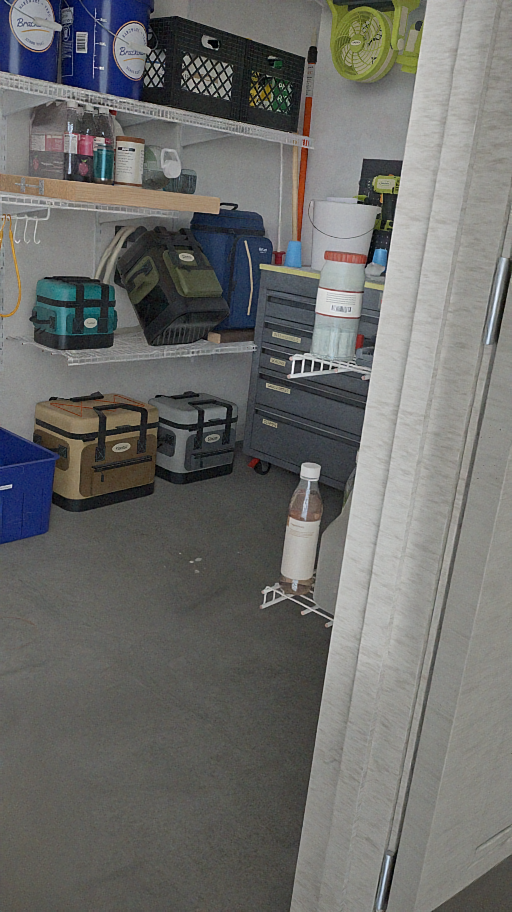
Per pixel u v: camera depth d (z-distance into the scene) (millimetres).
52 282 2763
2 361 2940
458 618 980
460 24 870
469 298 910
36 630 2129
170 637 2167
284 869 1448
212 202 2821
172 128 3214
